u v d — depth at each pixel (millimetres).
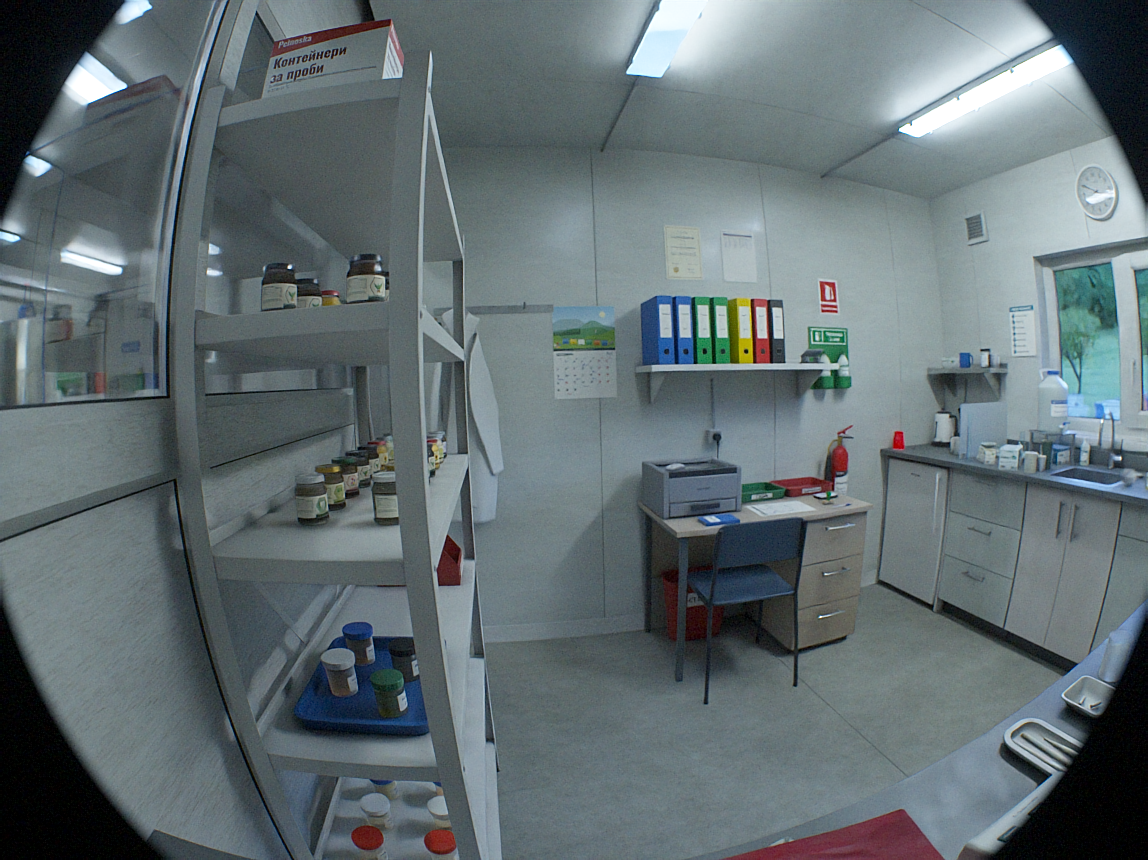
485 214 2610
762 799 1367
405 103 573
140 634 449
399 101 572
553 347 2693
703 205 2777
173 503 585
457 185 2579
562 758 1712
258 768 580
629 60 1760
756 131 2379
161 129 2431
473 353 2480
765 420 2890
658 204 2740
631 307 2746
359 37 616
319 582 590
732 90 1979
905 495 2823
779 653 2389
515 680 2312
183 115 573
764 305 2533
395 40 664
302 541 662
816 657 2284
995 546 2048
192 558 606
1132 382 1552
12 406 273
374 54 621
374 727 682
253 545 626
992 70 1324
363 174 816
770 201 2837
